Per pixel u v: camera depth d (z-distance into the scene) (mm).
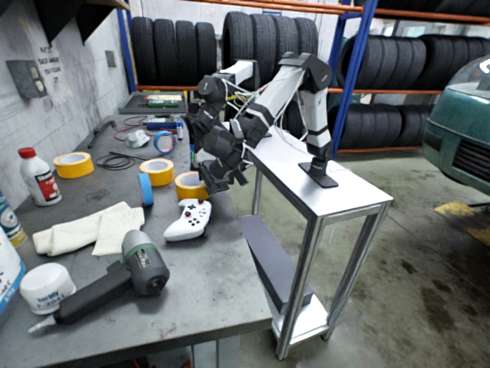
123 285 448
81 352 381
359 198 801
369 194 827
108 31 1809
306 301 1262
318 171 893
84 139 1163
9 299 428
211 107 789
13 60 738
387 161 3453
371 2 2382
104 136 1212
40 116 866
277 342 1258
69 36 1154
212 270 530
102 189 789
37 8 906
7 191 684
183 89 2449
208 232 637
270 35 2266
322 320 1219
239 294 483
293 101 2925
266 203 2370
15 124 738
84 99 1262
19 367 362
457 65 2875
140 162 976
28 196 735
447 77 2951
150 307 449
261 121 615
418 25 5506
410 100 7141
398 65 2726
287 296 1214
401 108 3329
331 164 1028
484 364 1231
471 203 2492
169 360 845
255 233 1611
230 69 864
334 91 2831
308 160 1051
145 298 464
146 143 1158
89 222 621
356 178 926
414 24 5587
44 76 909
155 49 2151
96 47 1514
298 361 1187
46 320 402
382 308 1458
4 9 608
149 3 4657
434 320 1413
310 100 713
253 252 1465
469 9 2664
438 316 1436
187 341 421
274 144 1201
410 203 2506
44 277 417
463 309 1486
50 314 430
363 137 3124
